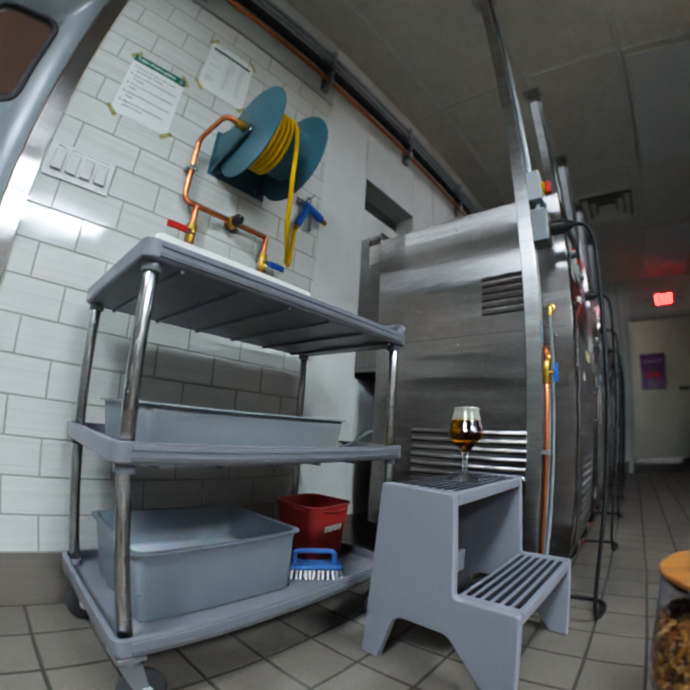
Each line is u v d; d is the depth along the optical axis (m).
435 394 1.498
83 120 0.897
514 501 1.004
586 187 2.956
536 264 1.187
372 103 2.083
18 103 0.778
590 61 1.723
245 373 1.331
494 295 1.408
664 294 4.365
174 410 0.656
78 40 0.894
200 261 0.649
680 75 1.572
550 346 1.207
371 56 1.965
